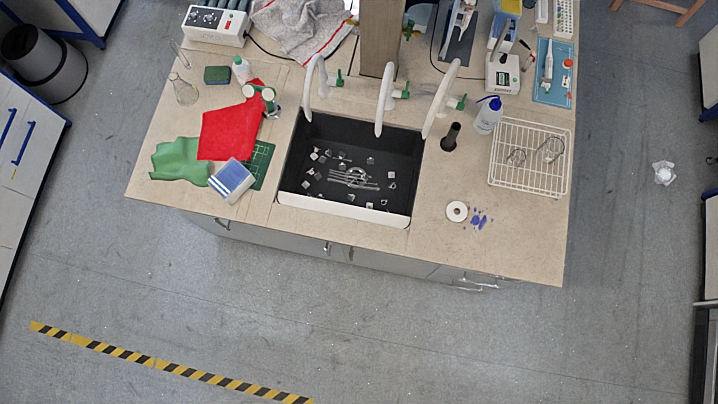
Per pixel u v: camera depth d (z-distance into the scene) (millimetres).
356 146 1815
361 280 2318
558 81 1615
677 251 2340
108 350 2222
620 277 2306
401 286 2308
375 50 1463
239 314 2274
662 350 2196
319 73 1479
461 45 1653
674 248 2345
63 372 2189
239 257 2355
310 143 1821
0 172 2055
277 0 1665
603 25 2746
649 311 2254
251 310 2279
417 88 1614
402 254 1448
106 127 2572
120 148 2533
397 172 1784
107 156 2521
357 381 2181
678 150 2505
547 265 1433
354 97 1604
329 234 1468
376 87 1614
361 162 1797
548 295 2286
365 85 1617
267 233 1861
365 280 2318
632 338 2217
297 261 2347
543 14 1686
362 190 1765
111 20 2755
